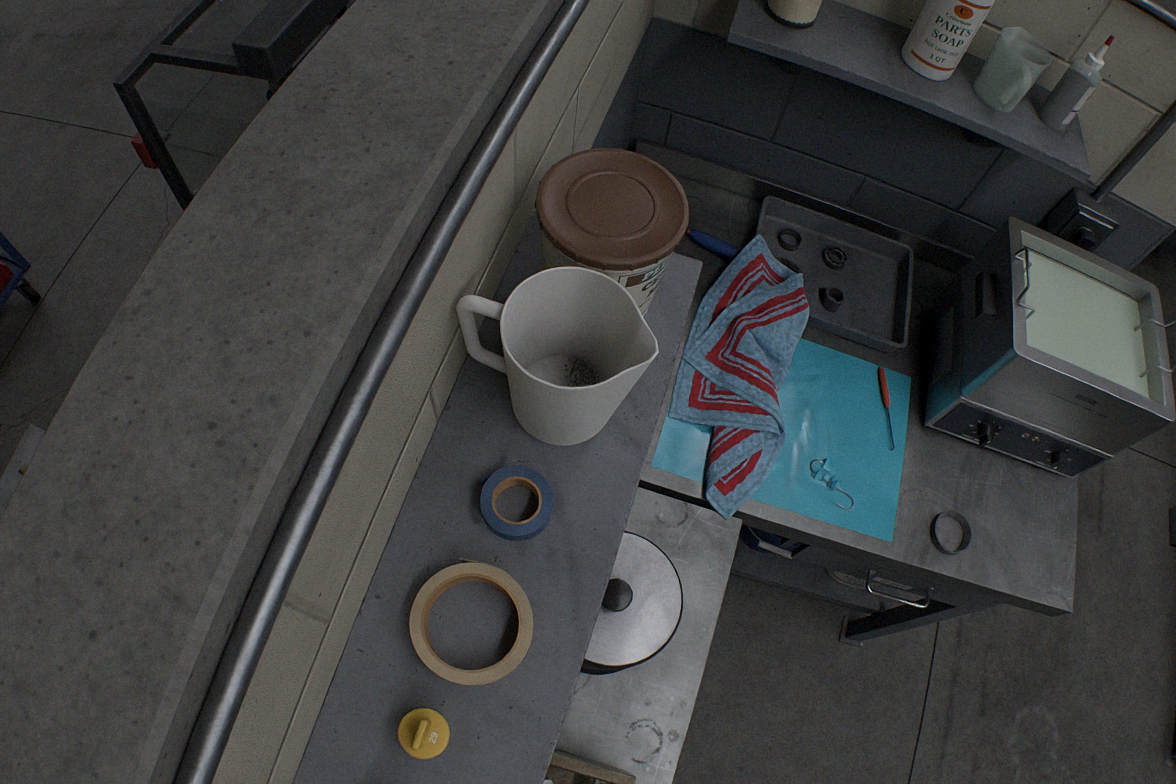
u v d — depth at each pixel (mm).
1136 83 860
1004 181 1150
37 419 1963
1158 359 968
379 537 553
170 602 298
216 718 298
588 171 592
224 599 310
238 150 415
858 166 1259
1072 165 872
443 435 621
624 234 566
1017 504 1159
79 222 2298
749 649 1872
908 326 1238
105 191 2366
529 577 575
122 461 324
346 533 468
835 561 1227
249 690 366
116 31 2795
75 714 269
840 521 1121
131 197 2359
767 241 1347
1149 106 881
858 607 1759
